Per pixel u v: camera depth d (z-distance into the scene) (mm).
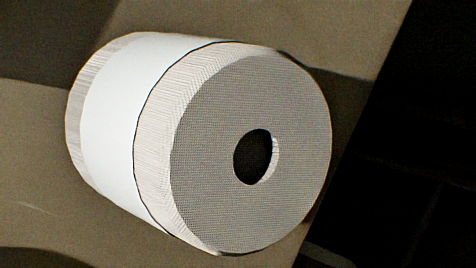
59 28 178
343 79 230
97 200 195
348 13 224
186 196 149
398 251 913
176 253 214
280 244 234
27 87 178
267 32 210
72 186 191
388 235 932
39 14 174
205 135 147
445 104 676
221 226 155
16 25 172
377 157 936
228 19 202
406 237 911
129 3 186
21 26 173
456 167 714
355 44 229
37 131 182
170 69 152
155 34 176
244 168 160
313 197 167
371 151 948
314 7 217
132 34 184
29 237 188
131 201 164
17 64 175
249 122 152
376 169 1222
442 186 857
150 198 153
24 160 182
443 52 603
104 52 179
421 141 785
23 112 179
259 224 161
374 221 956
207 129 147
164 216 153
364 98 237
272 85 153
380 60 236
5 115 176
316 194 168
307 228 239
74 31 180
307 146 162
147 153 149
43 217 189
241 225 158
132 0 186
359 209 981
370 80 236
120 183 163
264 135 160
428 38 586
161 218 156
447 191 1329
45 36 177
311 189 166
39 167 184
